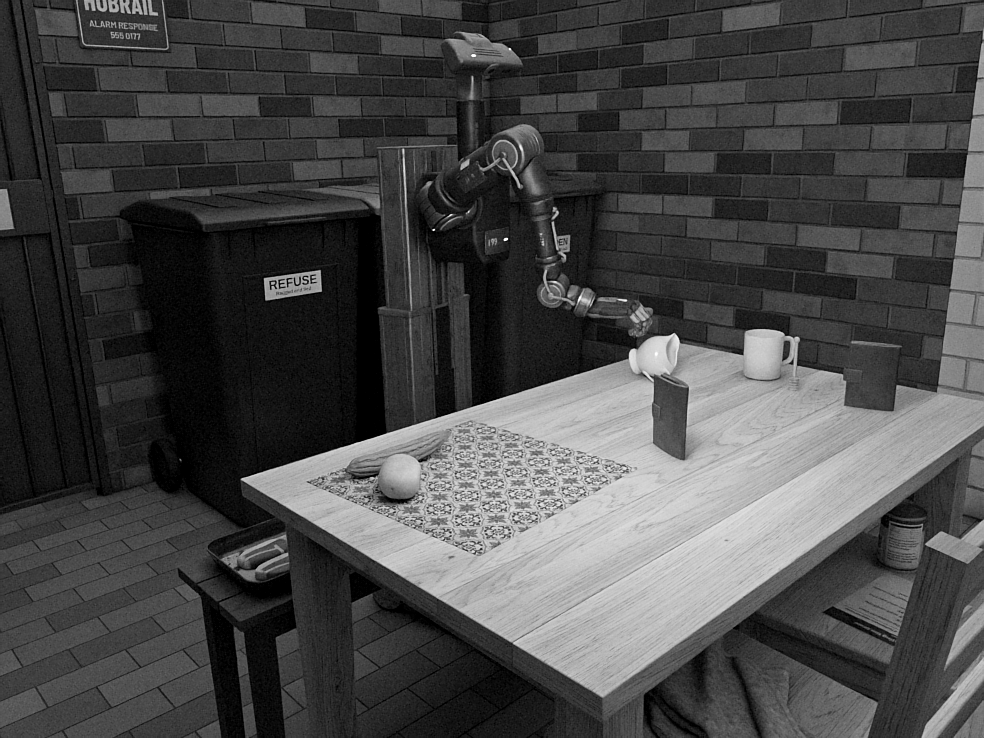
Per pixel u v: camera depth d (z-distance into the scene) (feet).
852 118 8.897
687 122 10.385
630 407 5.294
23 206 8.761
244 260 8.116
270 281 8.356
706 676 3.824
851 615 4.523
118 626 7.223
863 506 3.832
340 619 4.496
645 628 2.929
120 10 9.041
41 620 7.343
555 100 11.895
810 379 5.793
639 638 2.872
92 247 9.304
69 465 9.652
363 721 5.969
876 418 4.985
